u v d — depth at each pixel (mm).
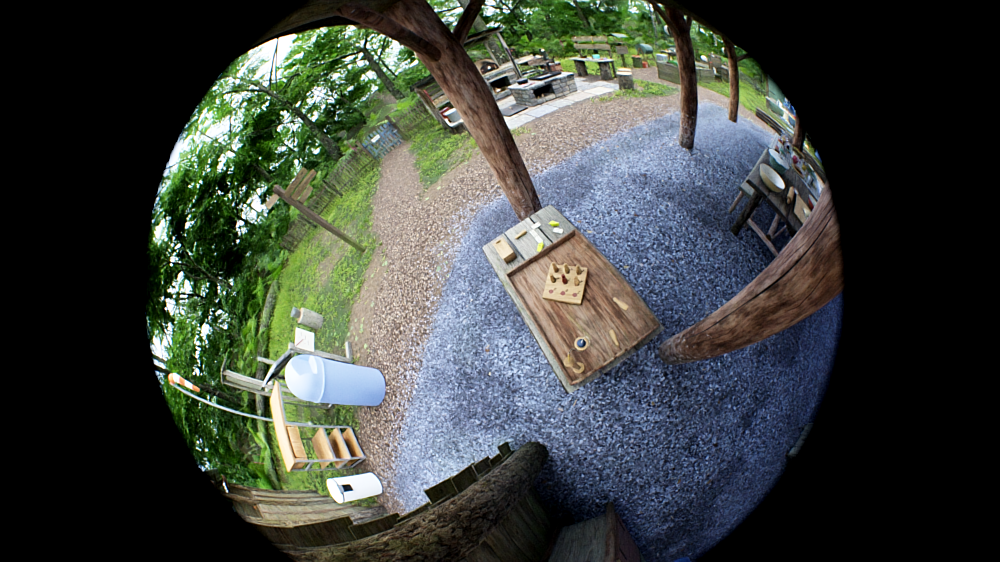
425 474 1412
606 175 1970
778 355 549
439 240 2548
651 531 438
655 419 998
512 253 1073
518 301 1009
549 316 906
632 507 697
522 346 1652
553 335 865
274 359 3827
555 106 3105
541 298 955
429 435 1582
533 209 1618
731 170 1252
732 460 437
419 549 190
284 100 3925
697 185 1451
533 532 644
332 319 2953
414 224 2951
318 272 4153
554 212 1138
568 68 4388
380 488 1405
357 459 1648
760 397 544
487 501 507
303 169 1812
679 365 1072
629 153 1994
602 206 1838
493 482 650
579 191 2028
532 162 2515
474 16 411
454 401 1649
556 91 3150
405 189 3683
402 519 359
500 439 1374
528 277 1025
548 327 888
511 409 1456
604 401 1218
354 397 1620
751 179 574
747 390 671
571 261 967
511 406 1461
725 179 1283
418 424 1669
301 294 4359
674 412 950
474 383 1651
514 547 467
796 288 115
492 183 2623
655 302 1332
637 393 1153
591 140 2298
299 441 1140
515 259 1112
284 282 5735
